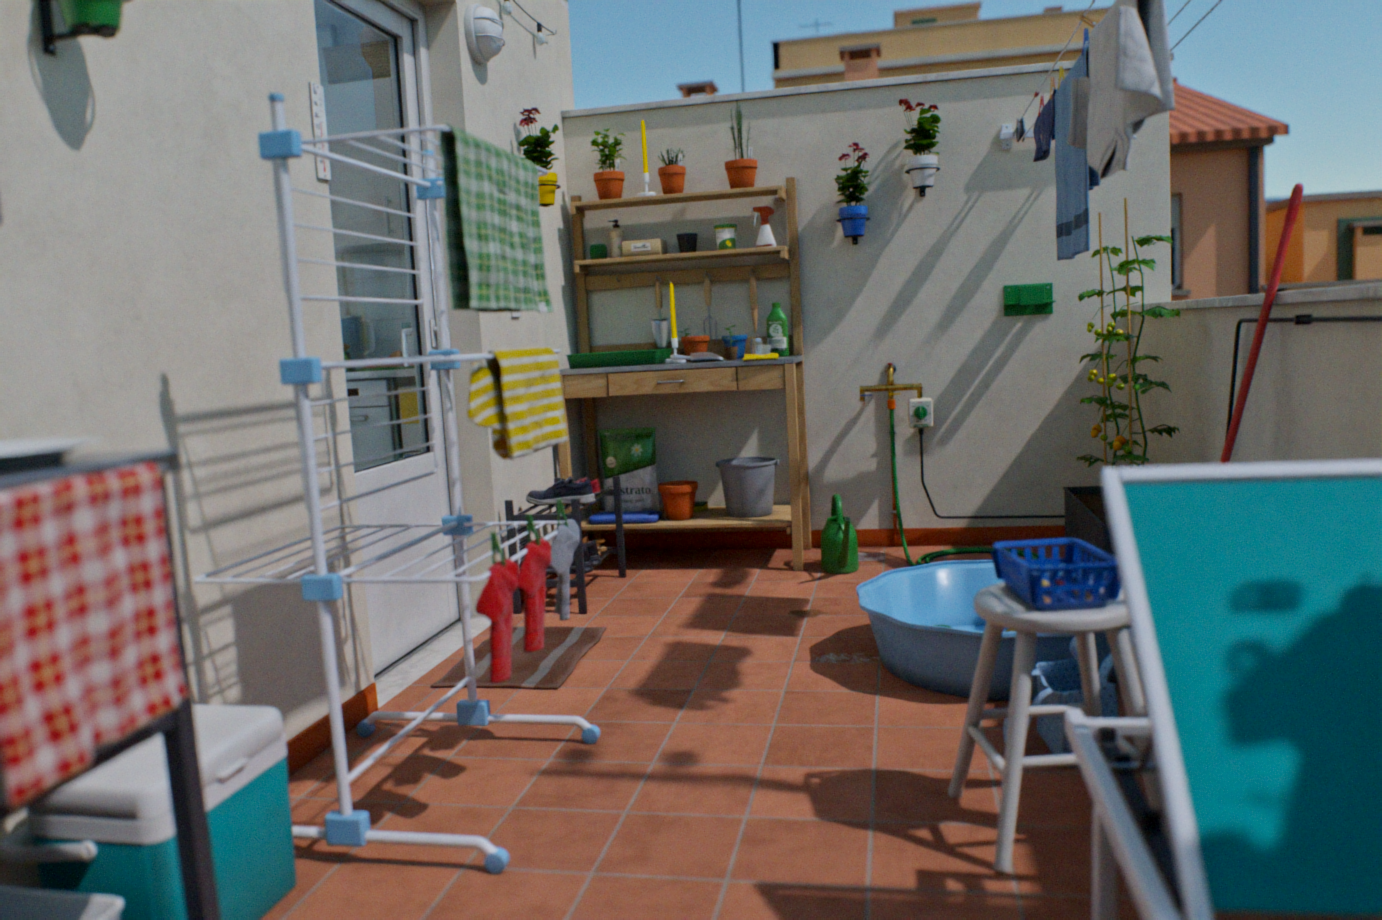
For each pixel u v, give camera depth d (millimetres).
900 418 4511
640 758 2412
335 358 2689
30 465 1184
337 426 2689
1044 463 4416
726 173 4524
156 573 1207
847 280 4481
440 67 3555
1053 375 4364
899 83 4318
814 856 1912
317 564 1902
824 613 3562
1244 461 2943
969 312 4398
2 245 1669
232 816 1716
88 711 1100
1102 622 1784
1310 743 1158
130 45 1970
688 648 3249
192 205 2144
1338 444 2298
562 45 4665
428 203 2422
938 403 4471
